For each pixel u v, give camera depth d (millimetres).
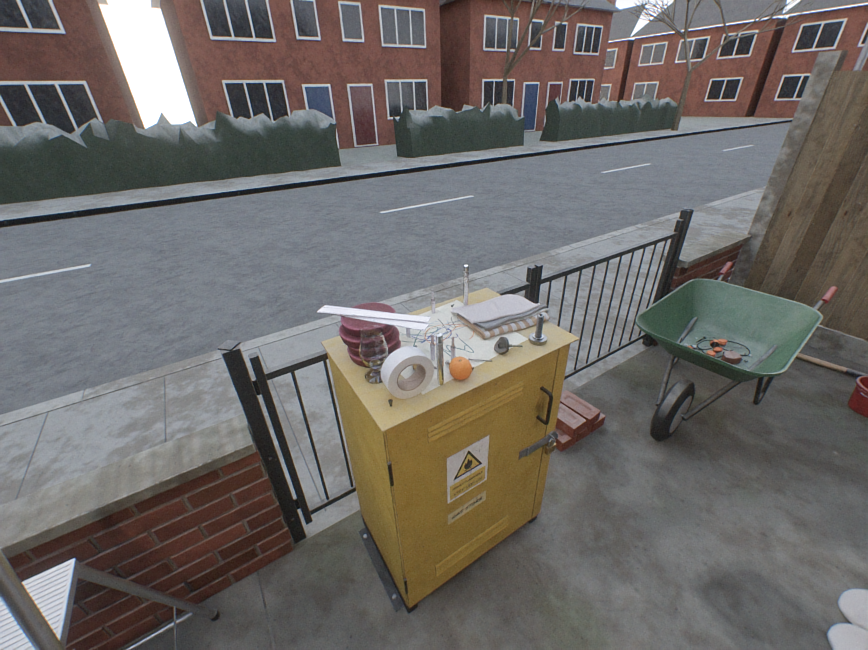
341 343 1126
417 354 868
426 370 899
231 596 1377
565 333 1138
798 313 1959
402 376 983
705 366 1815
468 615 1305
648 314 1955
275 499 1358
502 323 1148
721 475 1751
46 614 666
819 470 1760
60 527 962
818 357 2494
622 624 1271
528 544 1506
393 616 1309
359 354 1001
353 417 1110
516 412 1128
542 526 1568
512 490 1330
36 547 979
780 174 2471
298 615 1320
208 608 1346
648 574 1401
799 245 2513
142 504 1087
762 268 2716
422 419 906
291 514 1454
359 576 1422
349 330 980
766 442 1907
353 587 1391
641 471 1782
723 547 1476
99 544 1067
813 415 2055
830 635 1208
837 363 2434
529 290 1697
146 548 1151
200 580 1315
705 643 1221
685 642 1225
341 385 1121
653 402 2175
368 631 1274
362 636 1263
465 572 1424
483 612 1312
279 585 1403
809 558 1432
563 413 1958
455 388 937
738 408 2116
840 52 2110
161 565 1205
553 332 1145
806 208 2427
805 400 2155
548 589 1367
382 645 1240
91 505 997
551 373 1145
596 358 2341
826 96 2211
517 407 1119
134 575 1172
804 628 1248
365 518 1515
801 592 1337
